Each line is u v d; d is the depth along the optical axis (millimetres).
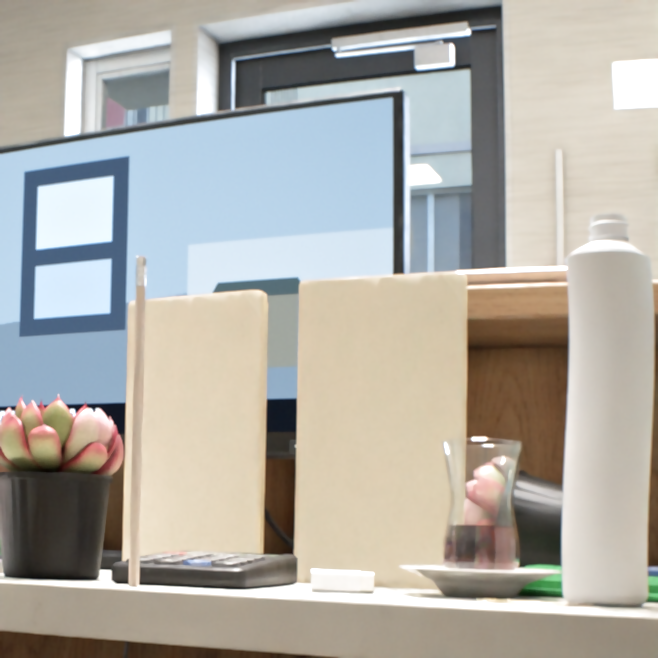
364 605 732
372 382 964
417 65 3707
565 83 3339
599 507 731
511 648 688
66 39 4153
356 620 734
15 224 1318
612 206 3278
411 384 948
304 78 3935
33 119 4215
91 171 1269
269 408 1163
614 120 3272
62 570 894
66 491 889
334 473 979
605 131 3285
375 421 963
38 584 844
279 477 1419
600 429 732
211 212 1197
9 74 4267
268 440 1164
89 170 1270
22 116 4237
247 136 1177
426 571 799
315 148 1140
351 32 3826
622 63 3256
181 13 3939
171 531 1089
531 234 3392
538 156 3380
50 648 1630
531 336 1264
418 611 715
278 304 1159
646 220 3232
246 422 1047
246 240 1177
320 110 1138
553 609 690
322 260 1136
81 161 1275
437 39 3717
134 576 827
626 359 728
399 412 953
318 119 1139
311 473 989
